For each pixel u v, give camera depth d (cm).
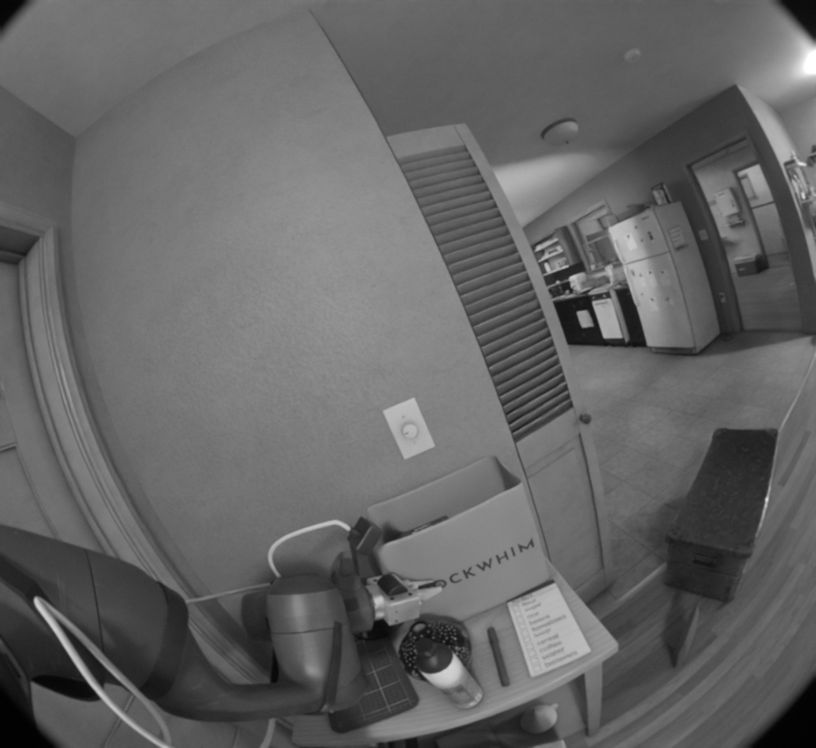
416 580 49.4
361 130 61.6
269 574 64.6
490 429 67.7
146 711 21.3
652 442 189.1
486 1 67.1
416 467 66.3
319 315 62.9
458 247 89.8
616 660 66.7
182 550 62.1
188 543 62.2
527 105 159.1
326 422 64.1
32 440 36.6
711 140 169.6
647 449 185.7
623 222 292.4
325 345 63.3
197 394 61.2
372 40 81.5
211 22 45.2
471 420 67.2
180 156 57.2
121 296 57.8
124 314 58.1
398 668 42.8
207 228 59.4
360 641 52.6
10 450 29.2
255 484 63.3
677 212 250.6
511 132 195.4
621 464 188.6
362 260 63.1
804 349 128.1
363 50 85.9
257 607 29.0
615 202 363.9
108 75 39.0
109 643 7.8
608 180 354.2
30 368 40.8
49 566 7.7
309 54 58.6
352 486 65.3
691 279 255.5
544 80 131.0
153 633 11.2
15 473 28.6
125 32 28.9
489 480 65.8
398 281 64.3
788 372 130.3
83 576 9.6
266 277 61.5
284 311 62.2
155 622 12.0
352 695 20.8
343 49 82.1
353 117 61.2
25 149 27.8
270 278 61.6
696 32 55.6
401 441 65.2
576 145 245.5
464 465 67.6
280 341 62.4
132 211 56.6
